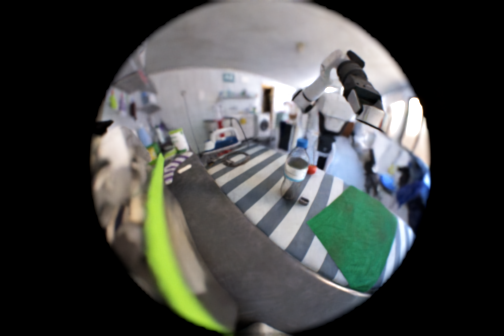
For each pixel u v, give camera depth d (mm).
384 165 1089
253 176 393
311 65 1418
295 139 2049
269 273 104
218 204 222
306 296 61
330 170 1724
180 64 941
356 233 163
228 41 726
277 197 304
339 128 503
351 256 119
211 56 1055
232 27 441
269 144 2790
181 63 924
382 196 845
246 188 339
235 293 73
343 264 111
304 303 50
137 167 86
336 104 424
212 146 564
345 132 4043
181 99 1489
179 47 487
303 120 1517
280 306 53
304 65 1502
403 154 540
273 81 3183
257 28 503
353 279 68
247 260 123
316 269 125
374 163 338
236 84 2271
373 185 311
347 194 285
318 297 53
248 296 70
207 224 176
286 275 99
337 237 173
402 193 265
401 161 581
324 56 908
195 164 376
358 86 109
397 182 382
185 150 470
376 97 101
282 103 4264
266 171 420
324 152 688
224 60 1328
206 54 942
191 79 1403
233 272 104
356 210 223
